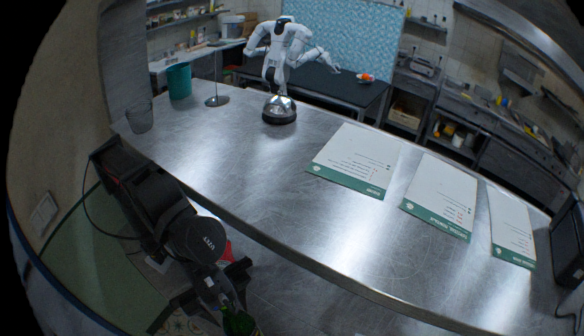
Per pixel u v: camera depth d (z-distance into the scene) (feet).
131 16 1.317
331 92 7.068
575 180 5.892
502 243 1.212
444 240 1.221
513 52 5.831
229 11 9.544
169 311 4.170
